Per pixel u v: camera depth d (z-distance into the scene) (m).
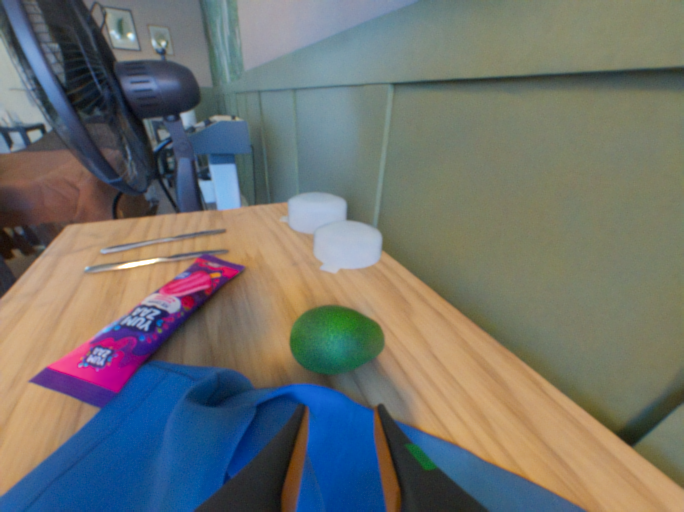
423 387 0.226
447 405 0.213
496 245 0.299
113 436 0.174
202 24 3.537
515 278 0.286
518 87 0.250
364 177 0.501
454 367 0.245
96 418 0.186
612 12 0.180
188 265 0.371
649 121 0.181
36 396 0.204
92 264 0.362
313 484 0.130
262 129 1.194
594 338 0.233
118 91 0.572
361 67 0.445
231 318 0.286
